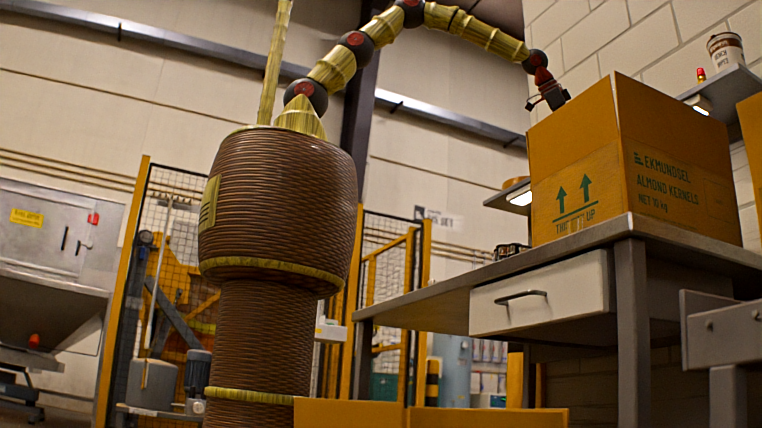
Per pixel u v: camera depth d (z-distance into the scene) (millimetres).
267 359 1199
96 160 7041
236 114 8103
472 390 8459
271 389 1183
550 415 797
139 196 3689
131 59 7626
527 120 10599
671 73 1767
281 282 1261
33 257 3591
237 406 1154
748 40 1465
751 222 1389
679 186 1033
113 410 3396
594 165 1056
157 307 3910
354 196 1393
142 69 7661
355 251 4267
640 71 1914
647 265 963
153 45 7831
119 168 7153
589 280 929
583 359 1916
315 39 9065
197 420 3028
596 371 1846
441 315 1651
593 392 1832
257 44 8580
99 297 3710
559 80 2366
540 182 1218
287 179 1260
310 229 1255
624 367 822
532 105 1651
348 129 8813
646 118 1045
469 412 730
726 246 965
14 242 3553
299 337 1257
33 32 7057
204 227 1279
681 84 1718
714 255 943
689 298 718
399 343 4668
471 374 8531
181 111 7751
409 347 4482
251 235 1211
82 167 6933
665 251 936
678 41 1752
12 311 3651
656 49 1848
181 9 8185
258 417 1152
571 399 1923
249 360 1189
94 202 3901
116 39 7602
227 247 1218
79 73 7231
